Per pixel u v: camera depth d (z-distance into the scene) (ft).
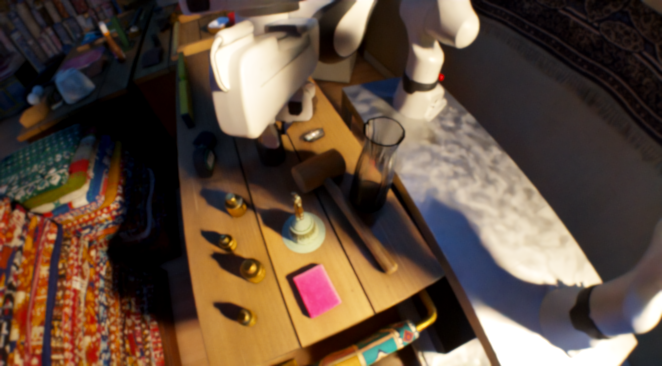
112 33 4.392
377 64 7.593
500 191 2.225
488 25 3.676
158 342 3.250
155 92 3.511
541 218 2.037
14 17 6.280
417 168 2.401
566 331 1.311
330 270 1.493
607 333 1.036
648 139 2.002
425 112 2.739
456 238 1.975
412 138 2.635
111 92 3.113
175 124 4.109
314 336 1.280
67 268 2.099
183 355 3.402
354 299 1.391
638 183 2.308
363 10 1.126
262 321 1.326
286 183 1.867
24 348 1.252
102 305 2.450
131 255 3.938
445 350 2.756
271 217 1.707
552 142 3.459
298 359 3.426
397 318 3.734
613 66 2.141
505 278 1.755
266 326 1.310
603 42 2.132
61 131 2.837
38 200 2.253
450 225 2.045
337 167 1.738
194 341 3.537
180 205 5.010
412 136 2.652
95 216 2.814
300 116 1.704
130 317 2.859
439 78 2.605
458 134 2.668
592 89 2.511
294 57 0.877
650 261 0.846
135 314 3.075
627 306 0.913
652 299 0.838
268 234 1.635
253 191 1.832
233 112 0.647
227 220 1.697
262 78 0.689
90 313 2.187
